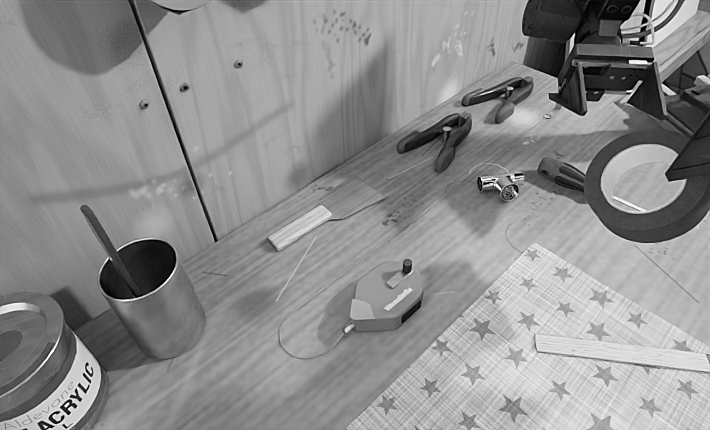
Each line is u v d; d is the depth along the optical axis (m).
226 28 0.546
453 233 0.674
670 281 0.595
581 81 0.583
